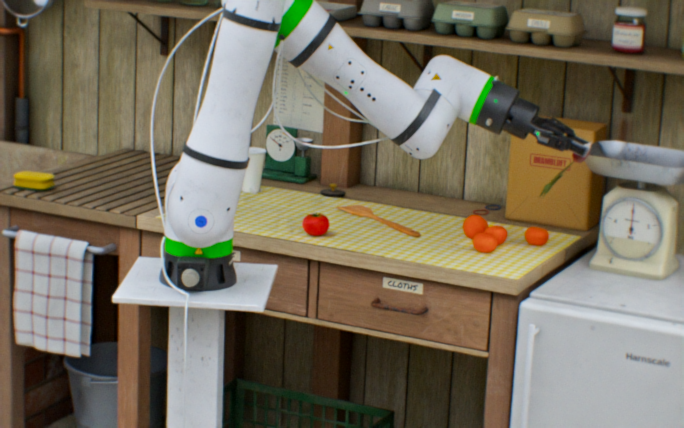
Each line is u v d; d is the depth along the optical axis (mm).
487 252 3517
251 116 3065
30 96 4535
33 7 4426
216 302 3205
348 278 3529
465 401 4120
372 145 4094
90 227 3811
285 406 4362
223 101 3029
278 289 3613
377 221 3752
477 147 3968
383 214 3823
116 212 3750
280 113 4190
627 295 3371
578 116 3837
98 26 4389
